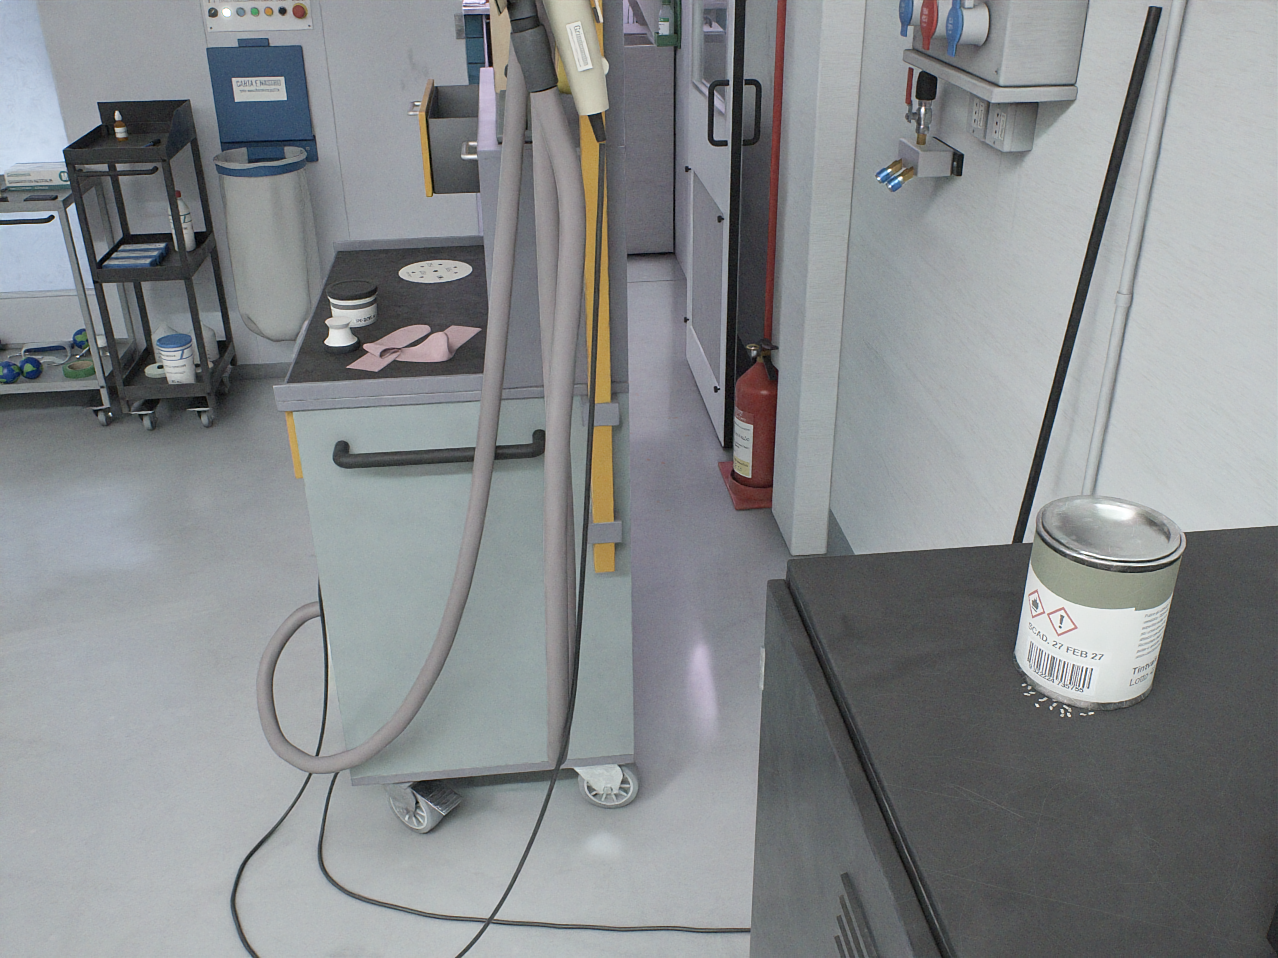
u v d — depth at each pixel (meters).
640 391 4.294
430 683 2.025
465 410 1.912
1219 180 1.361
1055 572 0.890
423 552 2.024
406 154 4.130
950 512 2.292
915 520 2.502
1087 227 1.679
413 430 1.918
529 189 1.761
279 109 3.990
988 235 2.028
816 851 0.986
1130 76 1.540
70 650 2.903
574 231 1.392
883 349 2.649
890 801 0.832
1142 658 0.900
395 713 2.066
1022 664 0.950
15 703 2.721
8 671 2.830
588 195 1.736
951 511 2.286
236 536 3.391
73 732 2.627
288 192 4.143
